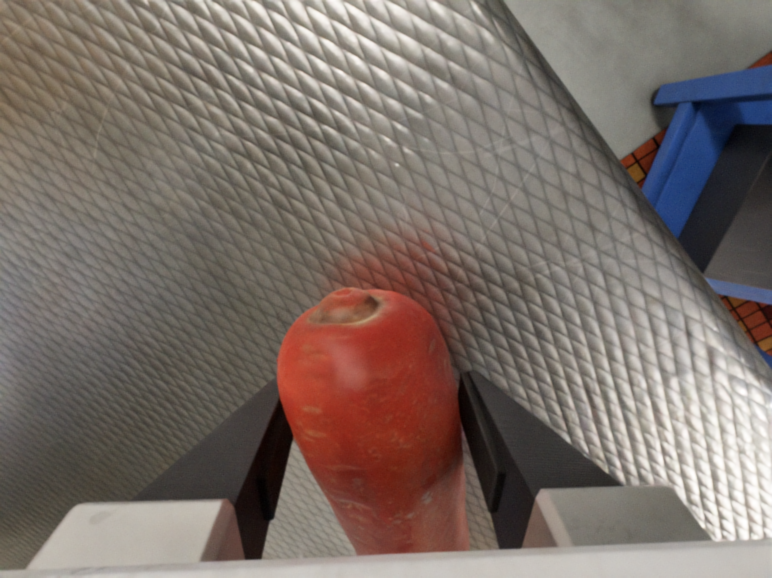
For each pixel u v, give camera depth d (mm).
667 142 655
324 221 96
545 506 56
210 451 69
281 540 152
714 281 715
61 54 87
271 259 102
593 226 88
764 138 549
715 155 631
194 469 65
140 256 106
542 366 105
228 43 82
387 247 96
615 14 694
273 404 84
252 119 88
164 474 64
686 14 682
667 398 104
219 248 102
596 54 722
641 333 97
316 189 93
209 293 109
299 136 88
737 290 716
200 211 99
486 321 101
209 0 79
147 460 142
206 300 110
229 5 79
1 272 115
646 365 101
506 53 77
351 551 149
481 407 89
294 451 130
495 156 85
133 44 85
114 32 84
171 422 132
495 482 74
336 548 149
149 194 99
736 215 572
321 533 147
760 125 560
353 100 84
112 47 85
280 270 103
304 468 133
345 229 96
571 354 102
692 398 103
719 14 676
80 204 102
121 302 114
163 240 104
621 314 96
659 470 114
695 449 110
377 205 92
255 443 72
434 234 94
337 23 78
